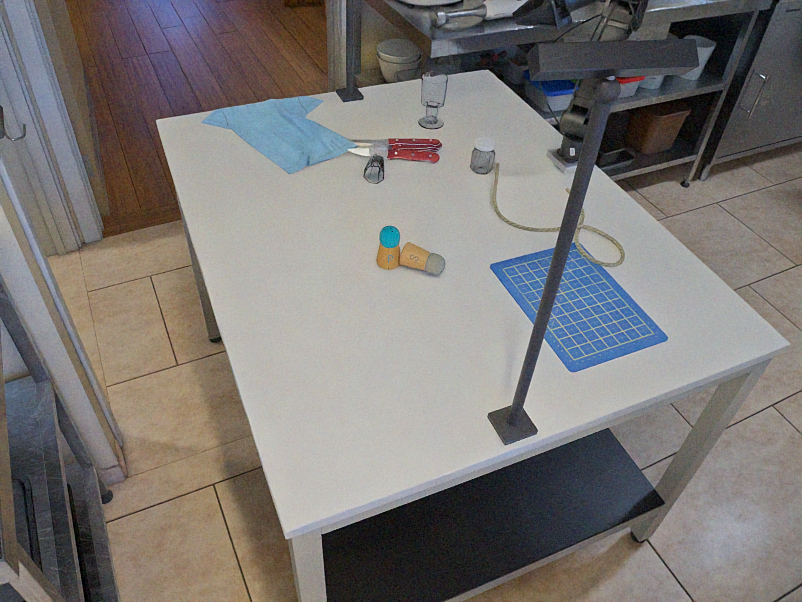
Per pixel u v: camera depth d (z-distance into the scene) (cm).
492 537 151.4
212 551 169.0
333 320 119.4
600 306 125.3
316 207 143.6
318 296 123.7
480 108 180.1
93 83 348.1
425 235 138.6
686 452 148.3
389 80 247.3
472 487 160.5
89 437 165.7
